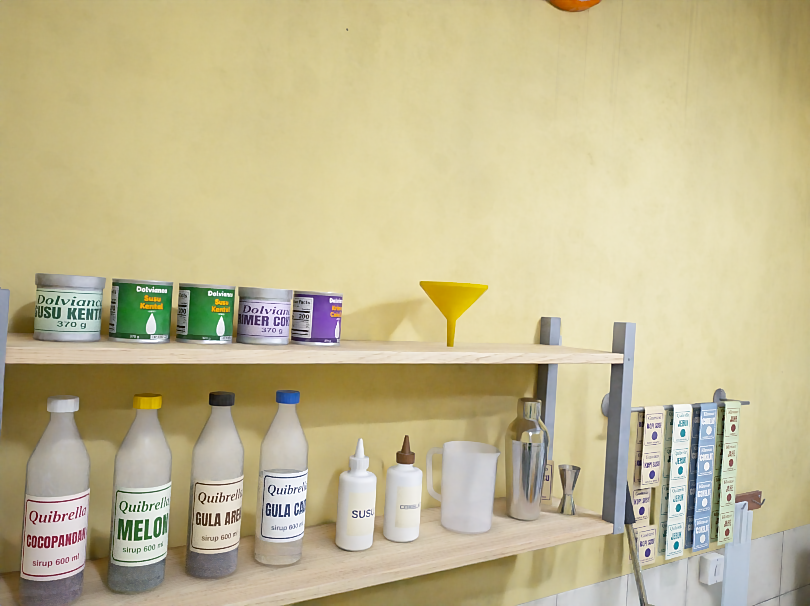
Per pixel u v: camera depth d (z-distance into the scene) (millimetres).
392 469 1092
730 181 1814
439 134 1260
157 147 975
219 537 893
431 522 1184
